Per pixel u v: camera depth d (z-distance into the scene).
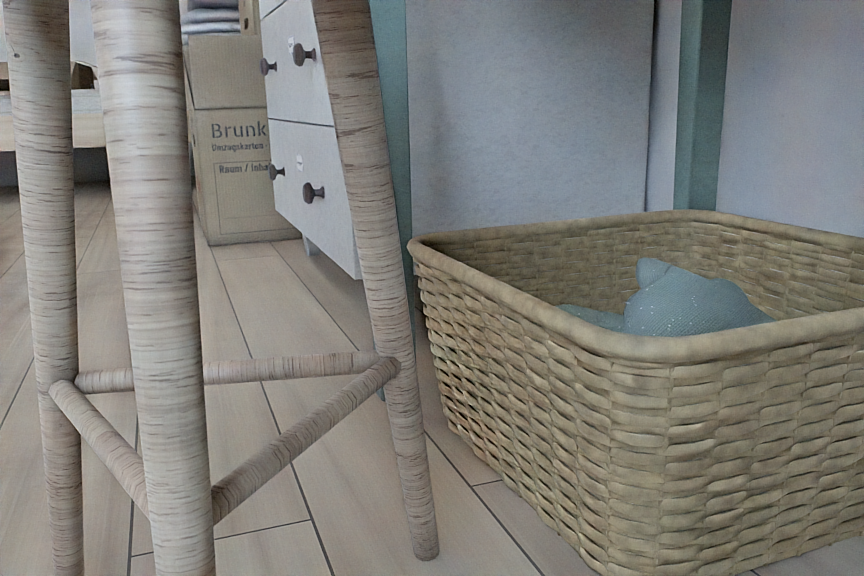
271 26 1.495
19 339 1.156
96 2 0.287
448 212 1.062
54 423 0.495
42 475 0.727
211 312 1.275
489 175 1.070
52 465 0.505
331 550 0.593
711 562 0.533
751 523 0.537
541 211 1.111
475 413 0.714
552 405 0.557
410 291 0.858
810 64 0.867
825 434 0.531
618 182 1.144
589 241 0.894
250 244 1.871
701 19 0.900
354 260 1.033
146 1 0.287
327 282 1.461
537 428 0.585
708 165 0.954
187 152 0.308
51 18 0.423
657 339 0.450
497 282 0.597
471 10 1.007
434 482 0.693
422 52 0.998
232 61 1.756
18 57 0.423
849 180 0.835
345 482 0.697
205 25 2.874
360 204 0.480
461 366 0.721
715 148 0.951
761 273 0.844
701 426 0.476
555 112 1.083
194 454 0.315
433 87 1.014
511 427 0.643
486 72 1.034
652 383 0.460
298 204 1.420
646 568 0.524
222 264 1.650
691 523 0.505
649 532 0.508
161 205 0.297
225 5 2.905
